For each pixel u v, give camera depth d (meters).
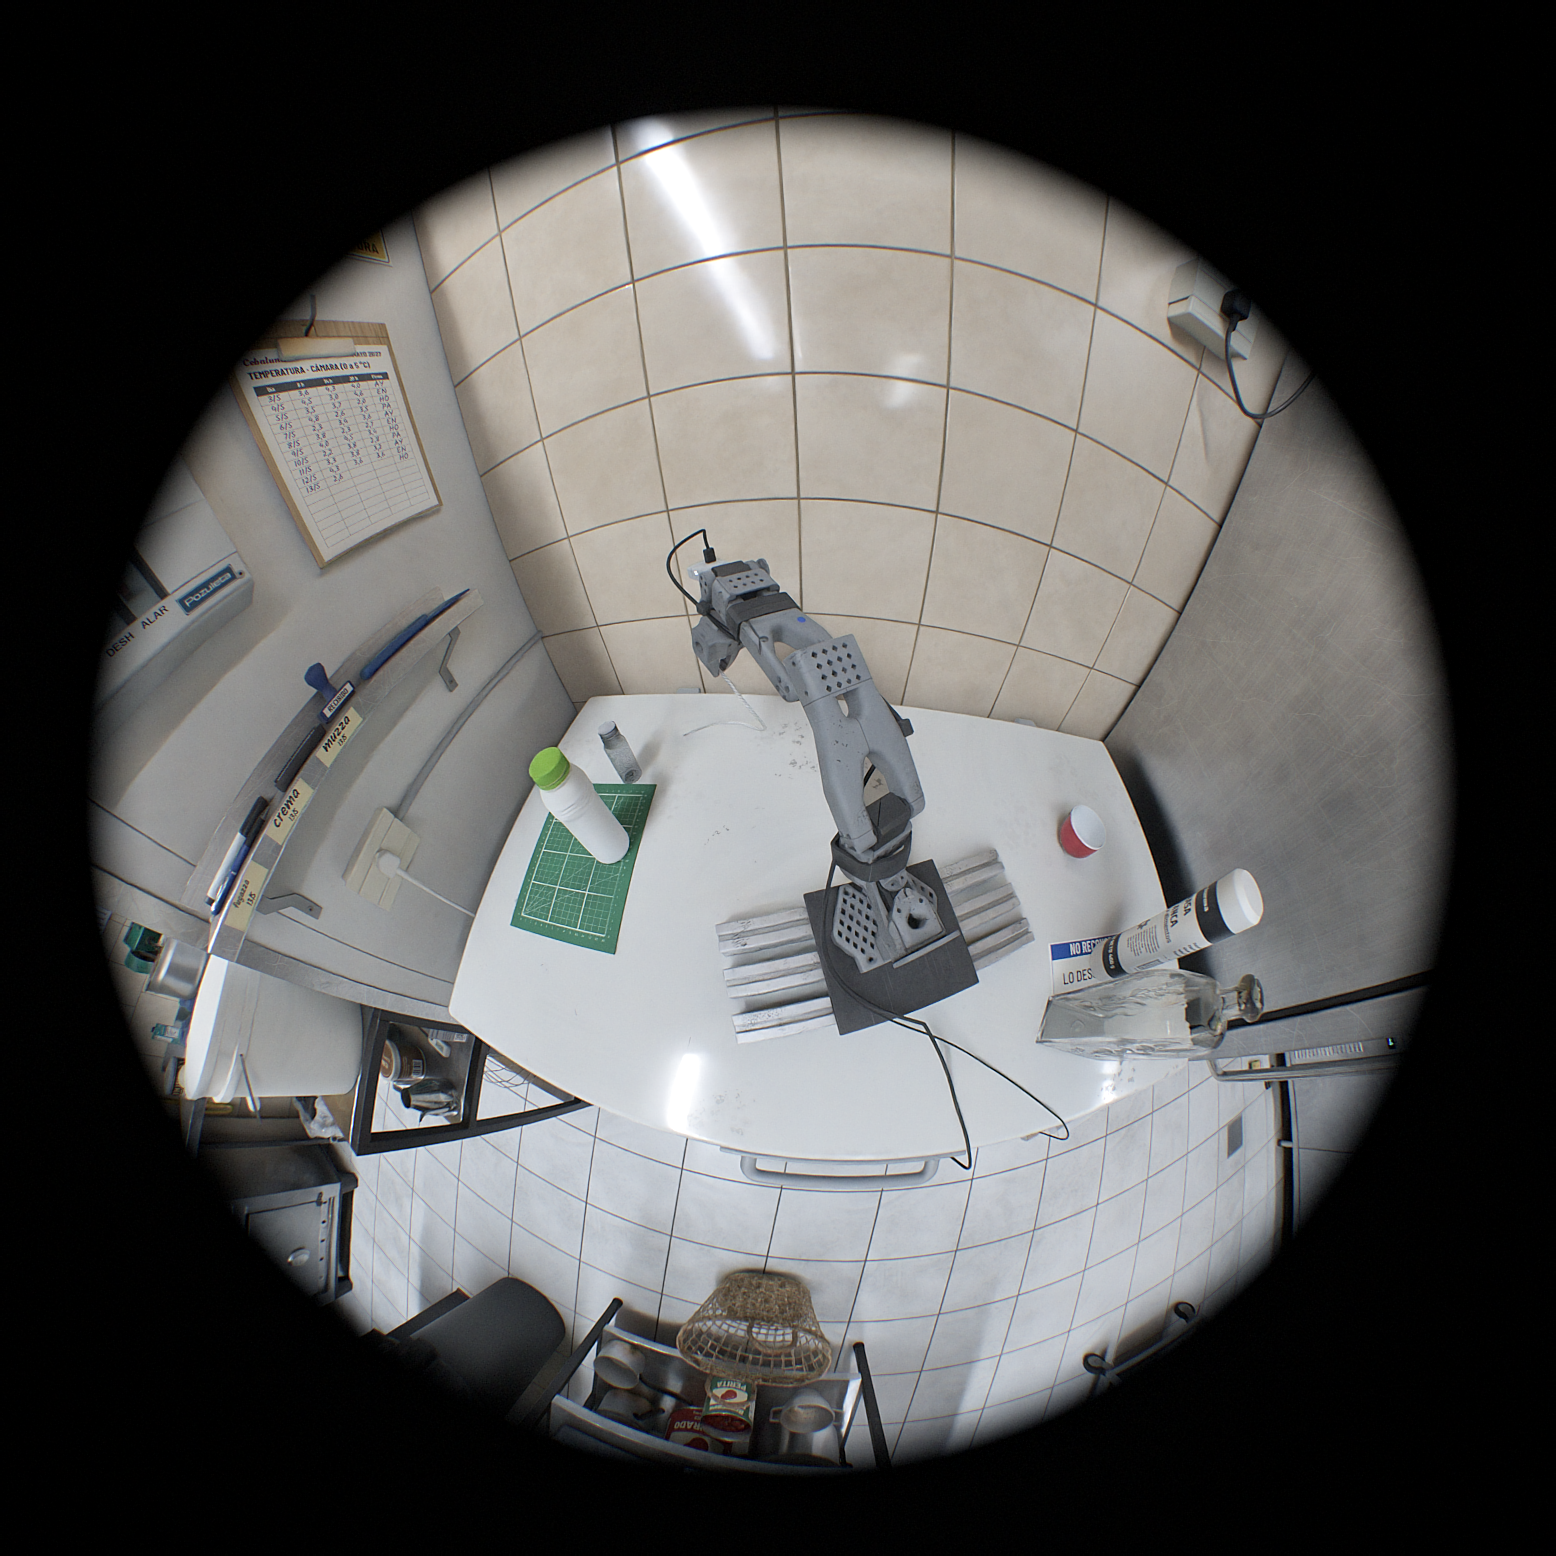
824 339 0.153
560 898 0.373
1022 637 0.455
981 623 0.461
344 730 0.163
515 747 0.581
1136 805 0.429
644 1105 0.231
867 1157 0.191
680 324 0.134
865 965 0.274
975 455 0.246
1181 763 0.306
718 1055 0.270
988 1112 0.197
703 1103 0.237
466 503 0.279
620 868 0.398
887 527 0.374
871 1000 0.267
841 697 0.653
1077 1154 0.425
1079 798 0.415
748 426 0.273
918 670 0.569
